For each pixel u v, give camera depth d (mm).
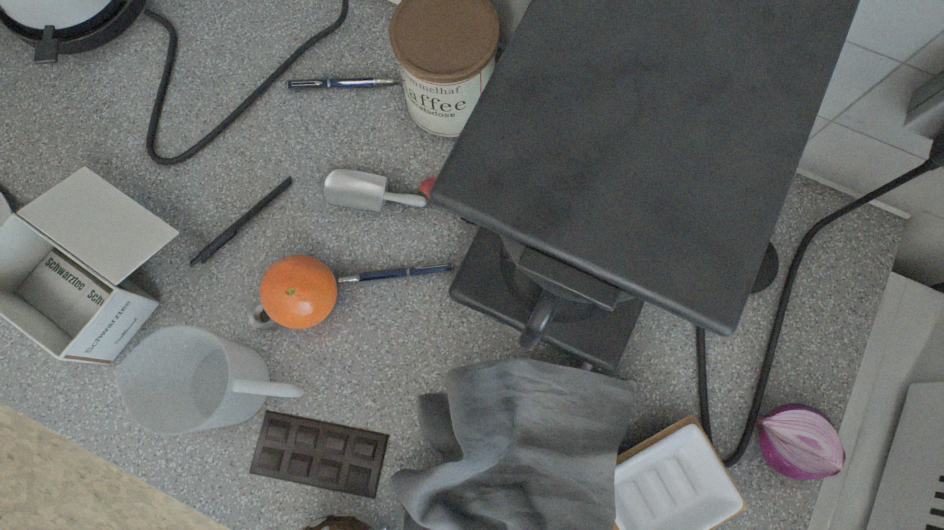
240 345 578
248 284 643
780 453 545
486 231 620
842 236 652
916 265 756
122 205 606
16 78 706
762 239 331
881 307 693
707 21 365
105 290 630
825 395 611
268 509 587
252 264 649
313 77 704
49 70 709
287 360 623
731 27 364
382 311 635
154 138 686
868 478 647
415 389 615
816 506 641
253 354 595
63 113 695
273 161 678
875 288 638
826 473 542
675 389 613
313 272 576
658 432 603
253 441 603
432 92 591
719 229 332
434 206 664
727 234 331
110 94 700
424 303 637
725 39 362
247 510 587
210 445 602
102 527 1430
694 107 351
